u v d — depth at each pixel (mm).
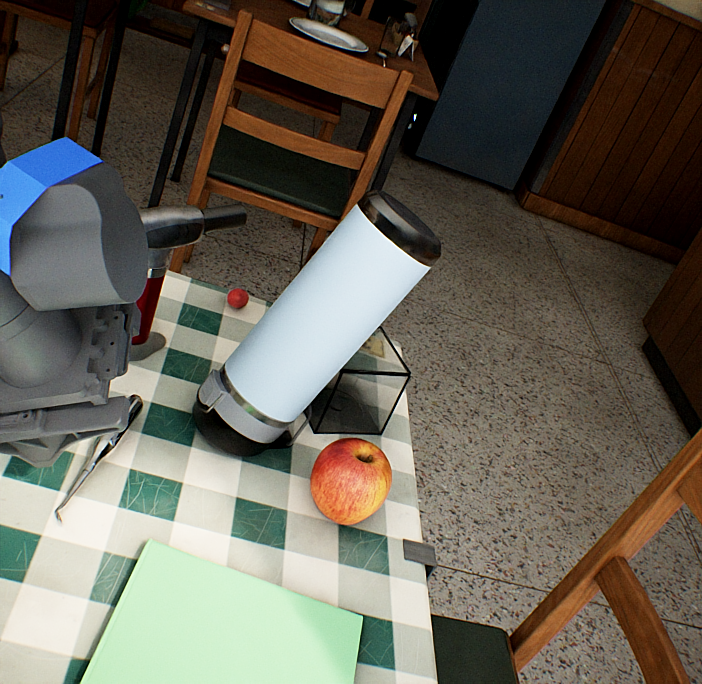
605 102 3795
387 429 822
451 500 1991
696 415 2663
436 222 3497
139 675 498
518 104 3923
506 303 3063
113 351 489
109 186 399
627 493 2289
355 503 651
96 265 389
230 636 545
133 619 529
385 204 627
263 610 573
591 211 4101
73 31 2067
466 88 3882
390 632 609
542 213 4095
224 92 1768
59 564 555
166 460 676
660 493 915
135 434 688
